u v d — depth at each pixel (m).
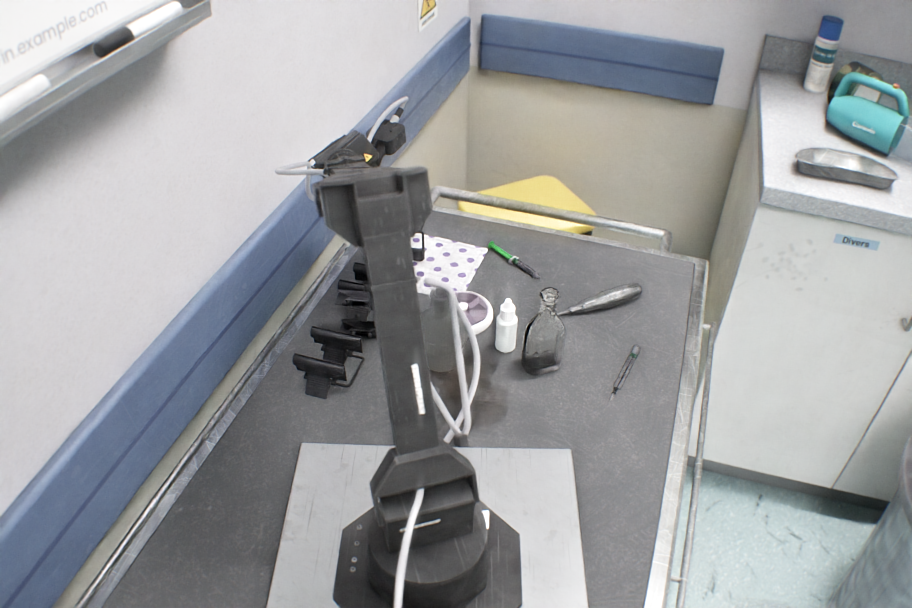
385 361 0.646
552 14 1.761
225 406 1.009
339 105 1.251
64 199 0.695
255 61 0.971
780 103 1.497
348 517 0.832
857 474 1.598
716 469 1.836
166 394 0.904
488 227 1.298
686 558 0.824
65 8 0.621
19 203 0.640
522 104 1.945
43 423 0.727
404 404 0.659
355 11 1.224
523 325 1.100
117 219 0.779
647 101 1.820
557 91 1.887
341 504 0.846
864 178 1.223
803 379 1.484
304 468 0.886
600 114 1.887
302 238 1.180
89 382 0.788
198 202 0.921
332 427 0.947
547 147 2.002
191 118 0.866
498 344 1.048
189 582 0.772
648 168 1.938
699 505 1.772
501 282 1.179
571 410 0.970
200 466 0.896
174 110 0.831
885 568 1.234
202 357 0.968
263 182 1.066
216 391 1.062
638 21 1.699
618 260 1.225
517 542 0.798
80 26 0.645
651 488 0.872
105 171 0.744
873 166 1.252
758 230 1.309
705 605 1.563
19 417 0.692
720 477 1.836
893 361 1.377
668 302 1.141
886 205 1.190
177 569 0.783
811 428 1.560
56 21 0.615
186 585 0.769
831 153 1.278
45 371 0.717
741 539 1.692
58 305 0.718
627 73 1.770
